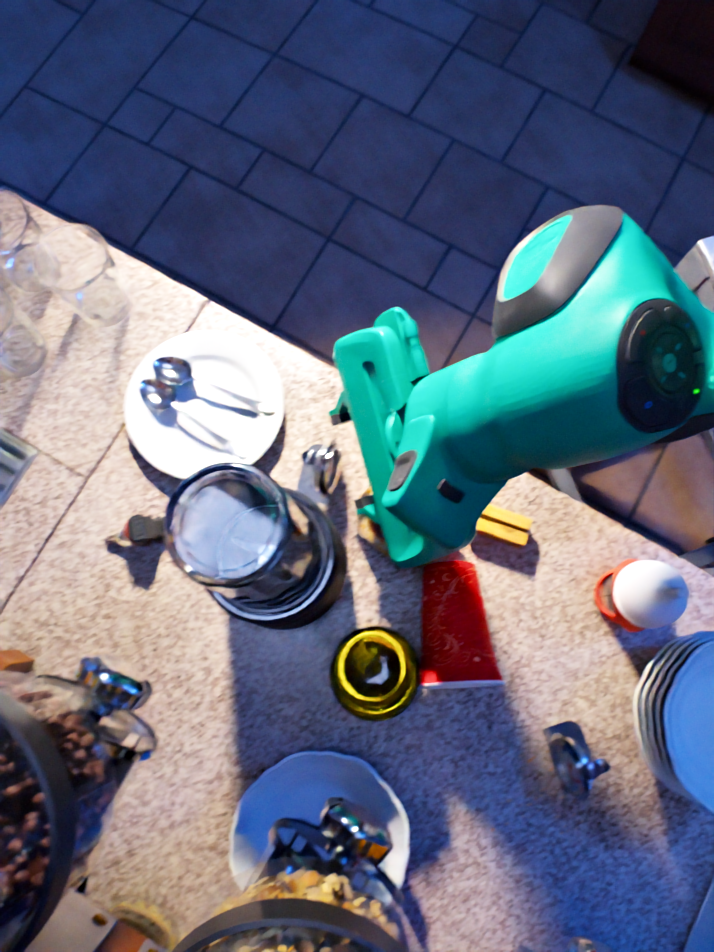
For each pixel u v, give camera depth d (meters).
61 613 0.656
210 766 0.630
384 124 1.795
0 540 0.669
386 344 0.512
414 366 0.507
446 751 0.636
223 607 0.509
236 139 1.781
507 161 1.777
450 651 0.588
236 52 1.838
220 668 0.648
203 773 0.629
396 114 1.802
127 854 0.614
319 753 0.582
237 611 0.505
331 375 0.707
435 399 0.448
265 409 0.683
